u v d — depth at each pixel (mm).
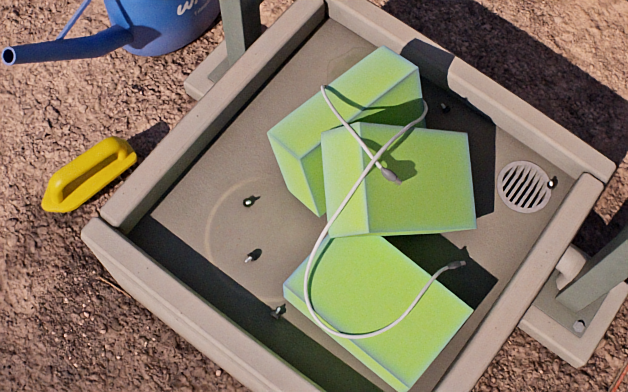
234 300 904
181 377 1067
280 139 852
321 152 849
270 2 1293
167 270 876
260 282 912
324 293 846
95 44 1110
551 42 1276
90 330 1088
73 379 1062
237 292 908
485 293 911
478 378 835
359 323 834
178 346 1083
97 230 885
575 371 1076
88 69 1243
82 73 1240
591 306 1075
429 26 1280
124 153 1131
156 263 877
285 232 935
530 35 1279
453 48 1266
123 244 879
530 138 958
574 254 1017
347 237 869
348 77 886
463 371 833
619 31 1289
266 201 949
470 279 917
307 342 888
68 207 1118
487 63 1257
